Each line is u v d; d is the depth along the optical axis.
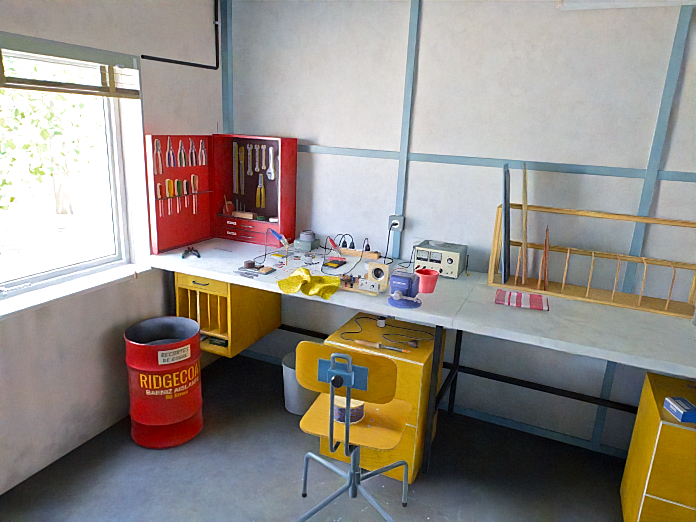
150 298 2.856
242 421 2.830
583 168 2.445
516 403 2.872
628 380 2.598
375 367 1.586
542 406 2.814
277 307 3.241
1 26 1.933
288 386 2.893
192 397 2.610
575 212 2.457
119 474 2.374
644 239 2.424
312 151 3.020
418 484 2.406
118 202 2.755
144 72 2.579
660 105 2.263
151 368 2.448
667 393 2.089
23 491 2.244
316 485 2.364
